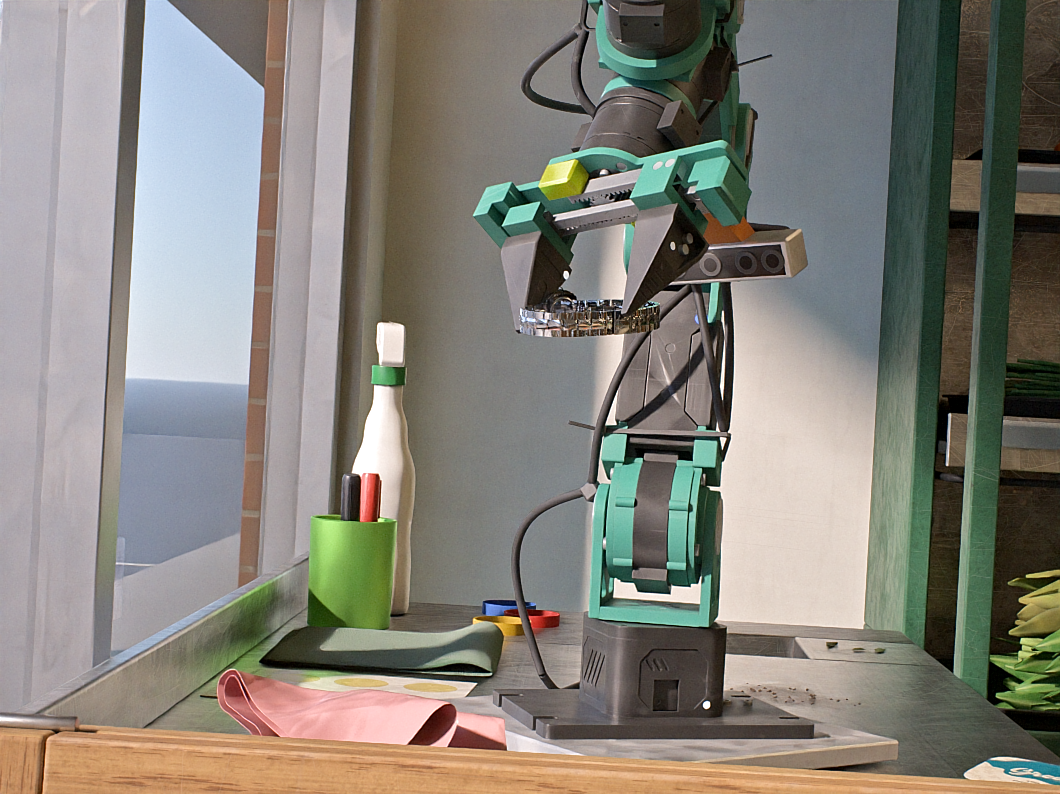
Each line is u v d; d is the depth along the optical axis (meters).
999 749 1.255
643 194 0.988
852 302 2.643
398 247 2.665
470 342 2.662
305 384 2.419
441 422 2.663
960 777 1.152
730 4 1.067
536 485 2.659
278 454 2.253
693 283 1.168
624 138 1.028
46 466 1.295
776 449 2.647
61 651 1.295
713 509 1.172
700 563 1.186
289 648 1.484
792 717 1.198
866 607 2.617
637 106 1.041
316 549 1.675
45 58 1.248
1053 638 2.081
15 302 1.213
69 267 1.294
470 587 2.663
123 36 1.292
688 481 1.169
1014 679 2.395
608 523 1.166
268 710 0.966
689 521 1.157
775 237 1.132
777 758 1.121
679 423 1.192
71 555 1.294
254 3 1.952
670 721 1.157
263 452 2.151
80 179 1.293
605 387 2.655
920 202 2.351
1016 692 2.342
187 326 1.720
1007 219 1.937
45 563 1.295
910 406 2.342
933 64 2.311
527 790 0.764
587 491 1.210
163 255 1.612
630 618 1.181
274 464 2.229
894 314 2.511
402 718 0.950
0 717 0.794
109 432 1.305
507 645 1.629
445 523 2.664
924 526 2.308
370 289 2.520
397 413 1.812
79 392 1.294
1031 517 2.609
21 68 1.199
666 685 1.174
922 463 2.308
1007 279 1.937
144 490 1.590
